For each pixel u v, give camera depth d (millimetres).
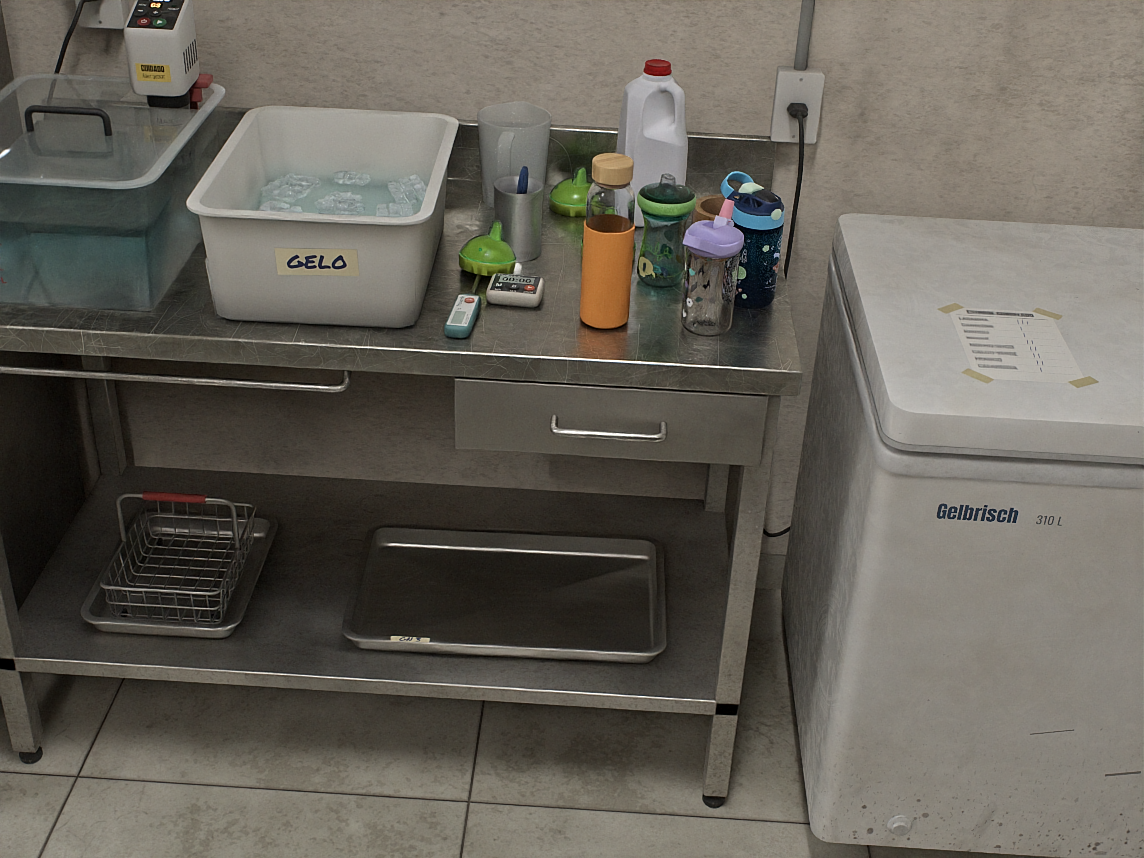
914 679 2026
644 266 2075
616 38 2313
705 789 2341
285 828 2295
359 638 2274
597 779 2413
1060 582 1924
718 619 2413
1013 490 1850
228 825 2295
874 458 1872
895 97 2341
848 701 2059
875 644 1996
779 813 2363
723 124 2380
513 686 2251
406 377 2668
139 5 2071
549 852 2273
